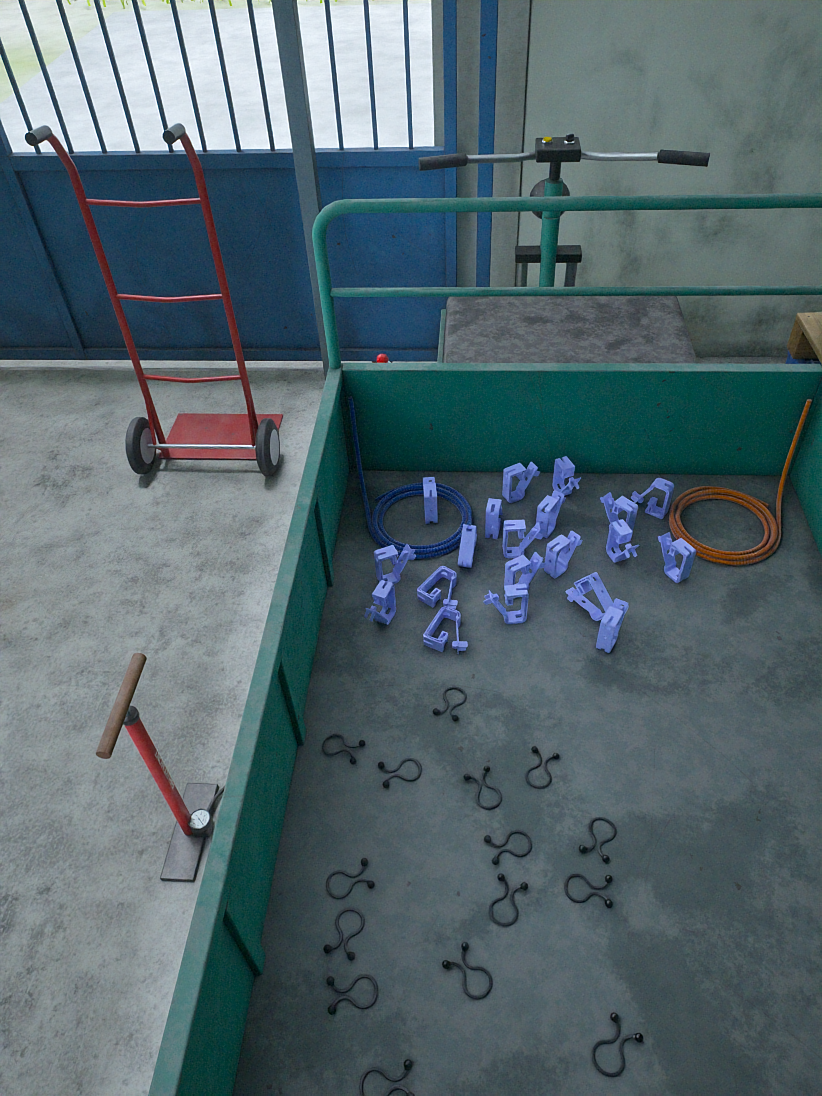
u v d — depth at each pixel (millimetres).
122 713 1512
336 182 2742
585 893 1210
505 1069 1058
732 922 1174
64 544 2633
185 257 2973
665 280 3024
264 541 2608
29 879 1867
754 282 3008
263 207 2820
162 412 3122
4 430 3079
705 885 1212
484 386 1716
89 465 2912
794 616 1558
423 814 1306
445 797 1325
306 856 1265
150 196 2818
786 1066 1049
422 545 1705
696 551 1674
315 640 1540
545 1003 1110
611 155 2172
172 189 2795
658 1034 1079
